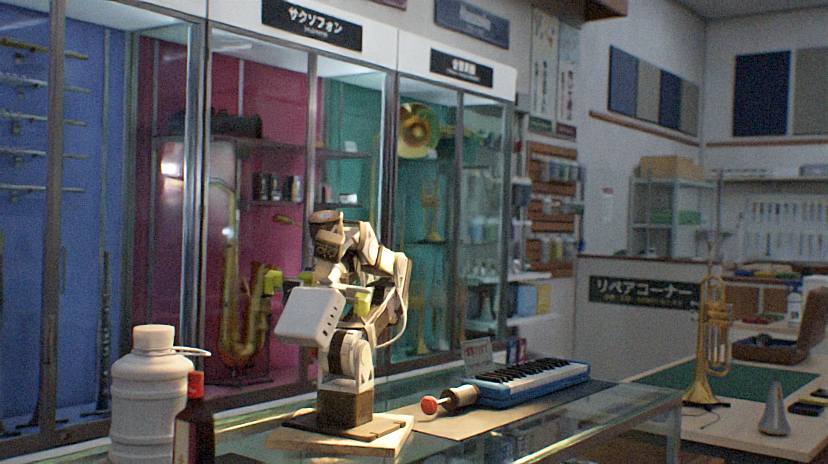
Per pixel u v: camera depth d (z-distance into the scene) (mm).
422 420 1544
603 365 6669
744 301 6004
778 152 8773
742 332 4100
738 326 4111
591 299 6726
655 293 6403
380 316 1470
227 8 3135
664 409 1830
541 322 6356
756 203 8879
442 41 5154
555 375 1845
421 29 4972
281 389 3436
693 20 8931
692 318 2699
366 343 1393
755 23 8924
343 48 3670
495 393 1658
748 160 8955
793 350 3483
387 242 3980
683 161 7628
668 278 6351
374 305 1499
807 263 8595
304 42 3472
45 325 2596
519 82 5949
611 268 6632
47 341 2604
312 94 3516
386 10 4697
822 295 3471
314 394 3598
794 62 8685
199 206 3055
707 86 9226
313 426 1373
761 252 8845
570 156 6613
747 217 8401
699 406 2632
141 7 2834
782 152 8749
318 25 3527
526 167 6058
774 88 8774
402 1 4780
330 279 1260
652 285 6418
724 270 8481
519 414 1618
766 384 3028
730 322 2609
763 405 2682
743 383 3031
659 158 7583
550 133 6330
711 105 9198
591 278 6727
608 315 6645
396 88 3998
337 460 1283
